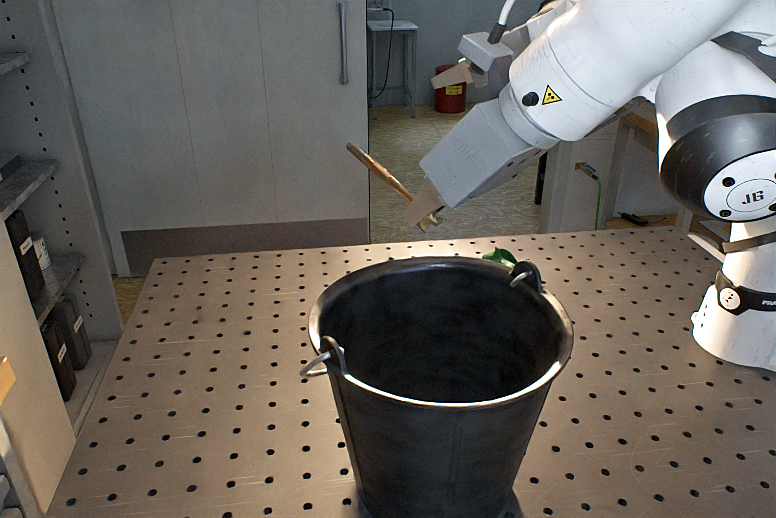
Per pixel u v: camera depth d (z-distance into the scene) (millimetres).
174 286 1284
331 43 2537
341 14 2430
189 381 1012
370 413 634
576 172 3049
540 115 480
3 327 1473
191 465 852
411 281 844
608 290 1272
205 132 2639
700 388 998
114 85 2498
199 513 782
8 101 1888
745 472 843
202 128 2629
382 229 3417
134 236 2818
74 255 2142
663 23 404
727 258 1042
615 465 853
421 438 624
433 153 548
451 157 536
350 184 2844
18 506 993
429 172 559
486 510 731
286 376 1024
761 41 400
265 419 933
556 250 1432
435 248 1440
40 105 1907
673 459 863
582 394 985
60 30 2376
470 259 835
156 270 1344
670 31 407
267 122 2655
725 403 969
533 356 772
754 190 391
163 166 2684
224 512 783
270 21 2465
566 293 1261
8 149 1956
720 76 409
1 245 1488
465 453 638
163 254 2880
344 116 2689
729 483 826
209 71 2523
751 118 376
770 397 979
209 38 2463
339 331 779
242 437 900
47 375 1691
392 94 5846
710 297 1103
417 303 857
